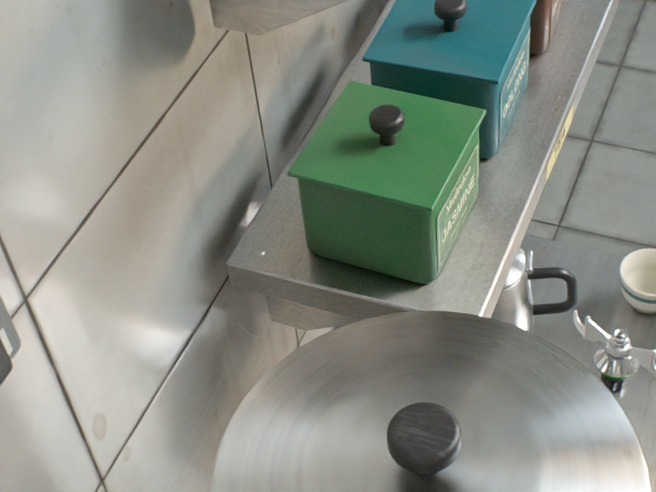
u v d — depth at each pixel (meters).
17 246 0.671
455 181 0.857
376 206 0.837
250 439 0.675
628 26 3.090
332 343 0.720
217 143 0.886
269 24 0.788
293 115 1.014
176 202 0.845
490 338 0.710
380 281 0.889
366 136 0.870
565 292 1.360
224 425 1.029
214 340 0.965
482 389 0.673
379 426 0.661
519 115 1.006
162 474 0.930
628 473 0.639
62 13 0.660
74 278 0.737
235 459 0.668
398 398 0.673
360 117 0.886
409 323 0.725
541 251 1.407
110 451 0.837
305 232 0.900
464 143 0.855
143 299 0.831
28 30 0.634
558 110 1.006
